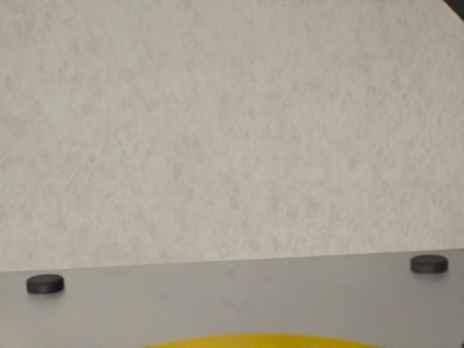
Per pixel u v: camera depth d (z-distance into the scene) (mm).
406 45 483
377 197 478
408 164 492
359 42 461
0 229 346
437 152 506
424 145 499
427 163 502
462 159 521
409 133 490
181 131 396
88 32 363
